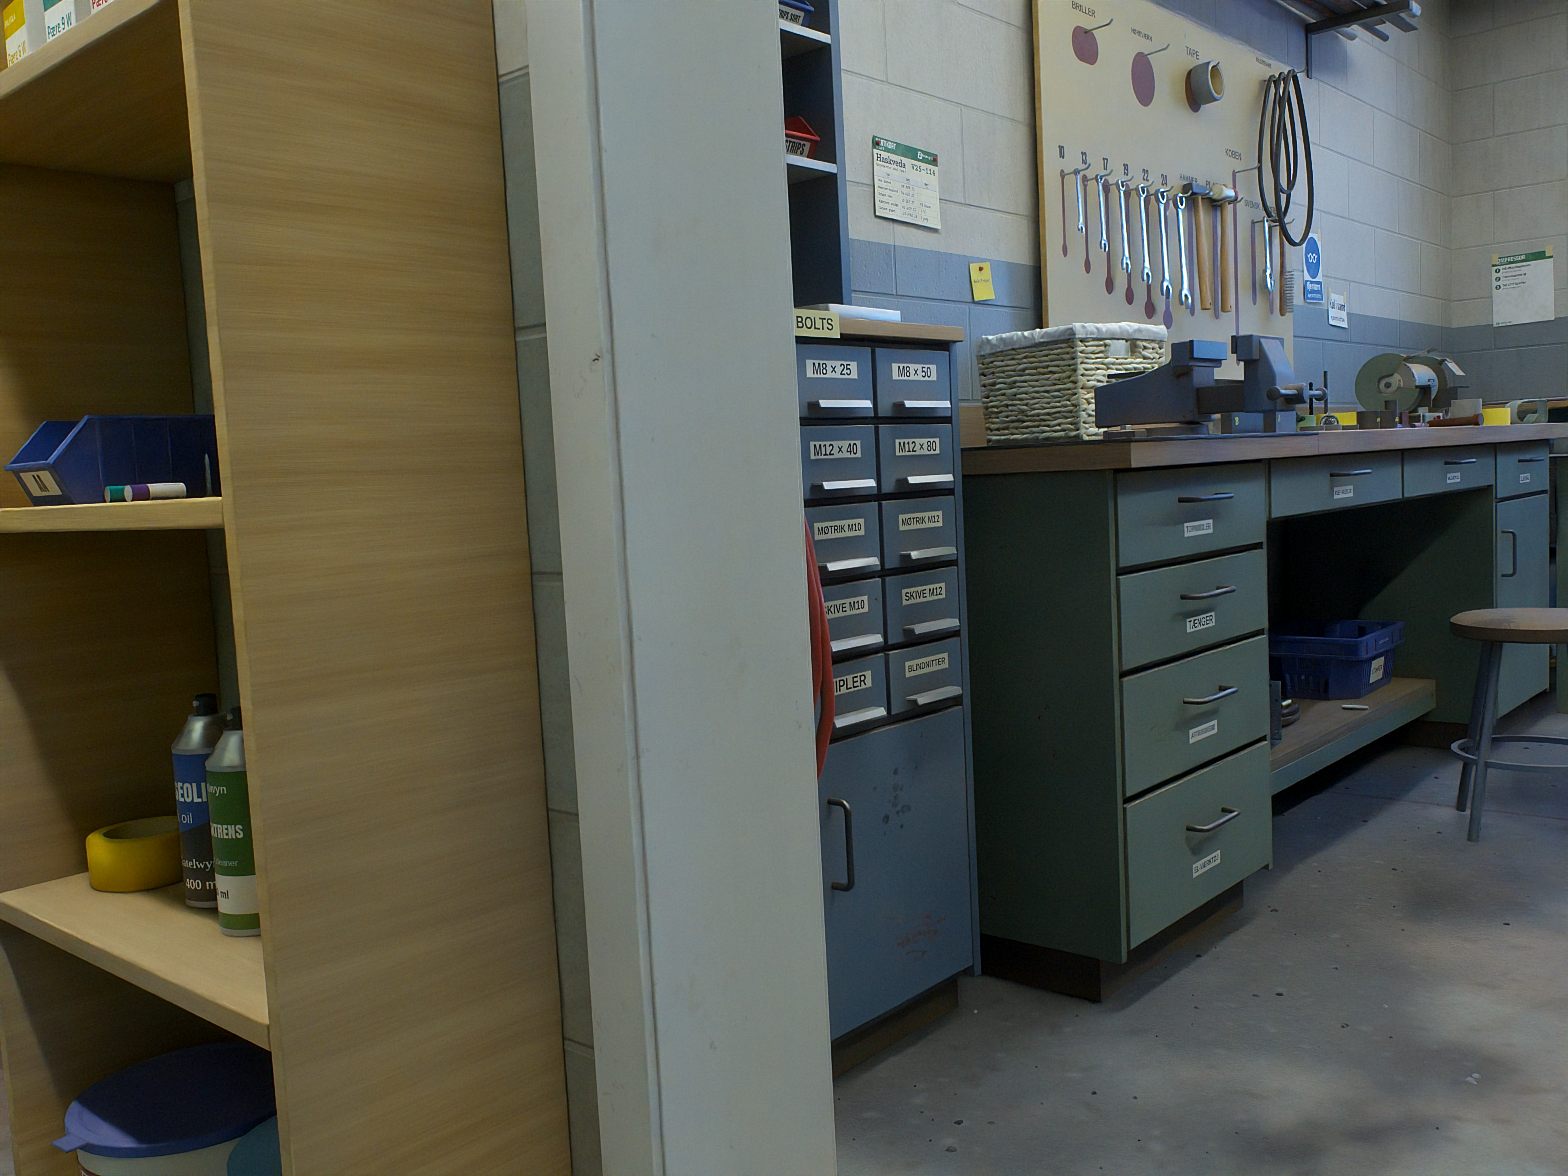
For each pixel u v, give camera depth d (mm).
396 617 1031
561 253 1045
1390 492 3021
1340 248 4407
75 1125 1302
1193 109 3487
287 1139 978
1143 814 2162
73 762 1402
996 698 2235
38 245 1366
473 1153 1095
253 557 945
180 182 1460
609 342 1030
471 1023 1091
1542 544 4065
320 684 985
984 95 2843
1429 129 5069
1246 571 2443
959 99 2775
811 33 2118
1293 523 4033
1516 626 2826
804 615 1201
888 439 1960
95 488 1276
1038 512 2147
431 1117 1065
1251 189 3769
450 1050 1077
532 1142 1140
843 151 2183
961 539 2106
